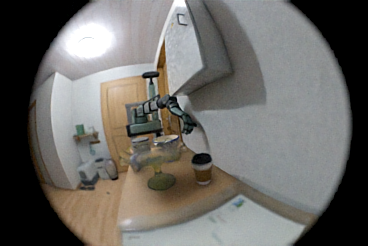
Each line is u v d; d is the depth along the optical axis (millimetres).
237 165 298
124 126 1768
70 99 1094
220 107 338
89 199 687
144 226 130
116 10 289
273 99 162
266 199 159
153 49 1380
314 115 79
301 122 109
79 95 1250
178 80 371
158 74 1098
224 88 299
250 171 245
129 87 1738
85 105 1359
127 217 147
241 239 73
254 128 225
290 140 135
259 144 215
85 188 889
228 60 238
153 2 378
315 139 78
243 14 118
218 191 254
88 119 1421
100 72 1425
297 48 65
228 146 332
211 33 213
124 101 1725
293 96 116
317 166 64
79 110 1291
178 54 324
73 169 907
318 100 65
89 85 1348
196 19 190
